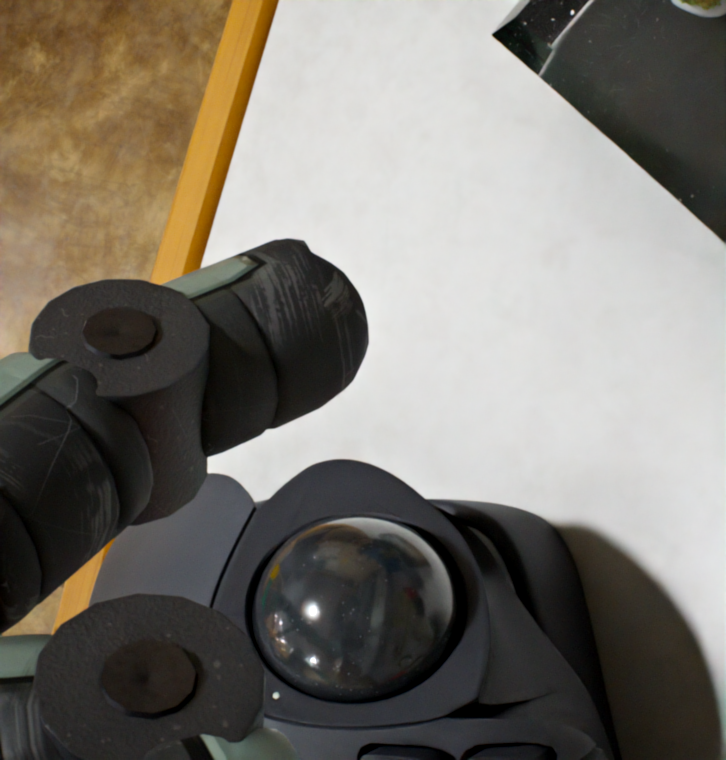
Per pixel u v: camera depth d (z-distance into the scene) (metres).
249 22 0.385
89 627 0.130
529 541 0.309
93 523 0.164
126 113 1.455
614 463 0.320
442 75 0.356
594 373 0.326
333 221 0.363
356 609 0.257
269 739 0.125
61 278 1.456
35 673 0.127
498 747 0.260
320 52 0.374
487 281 0.342
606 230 0.330
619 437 0.321
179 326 0.174
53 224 1.473
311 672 0.259
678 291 0.320
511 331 0.337
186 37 1.437
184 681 0.127
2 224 1.505
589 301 0.329
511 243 0.340
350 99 0.367
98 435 0.165
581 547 0.320
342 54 0.371
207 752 0.122
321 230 0.364
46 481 0.159
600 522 0.319
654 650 0.309
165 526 0.298
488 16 0.353
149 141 1.435
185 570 0.281
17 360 0.170
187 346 0.172
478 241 0.344
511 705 0.272
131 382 0.168
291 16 0.380
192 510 0.293
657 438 0.317
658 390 0.318
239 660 0.129
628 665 0.311
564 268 0.333
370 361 0.352
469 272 0.344
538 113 0.343
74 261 1.452
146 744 0.123
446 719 0.257
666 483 0.314
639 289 0.324
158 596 0.133
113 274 1.427
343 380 0.186
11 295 1.483
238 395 0.176
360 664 0.257
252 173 0.377
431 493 0.339
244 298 0.180
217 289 0.180
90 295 0.177
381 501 0.282
